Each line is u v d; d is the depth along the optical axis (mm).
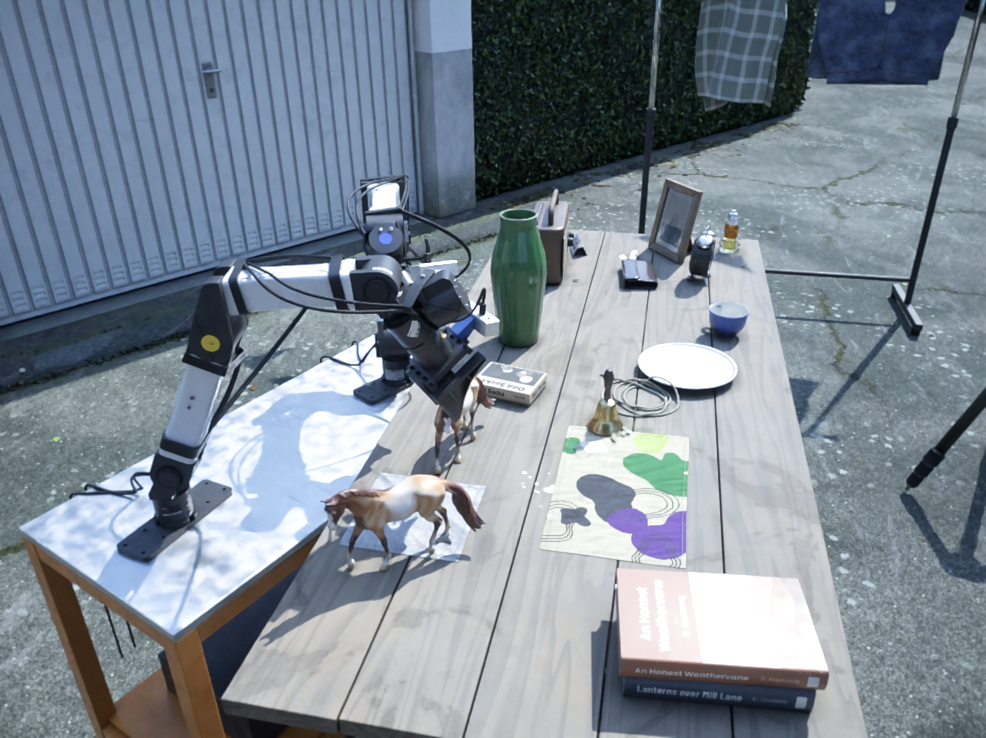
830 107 7909
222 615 1201
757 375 1648
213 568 1245
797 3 6980
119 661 1951
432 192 4925
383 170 4744
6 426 2901
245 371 3246
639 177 5740
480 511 1272
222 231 4182
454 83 4682
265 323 3647
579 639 1038
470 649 1026
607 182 5636
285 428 1596
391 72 4554
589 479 1339
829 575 1135
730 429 1471
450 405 1244
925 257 4276
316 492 1411
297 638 1046
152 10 3596
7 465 2686
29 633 2033
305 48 4153
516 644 1032
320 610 1089
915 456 2667
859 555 2249
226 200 4139
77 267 3750
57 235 3651
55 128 3492
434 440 1451
